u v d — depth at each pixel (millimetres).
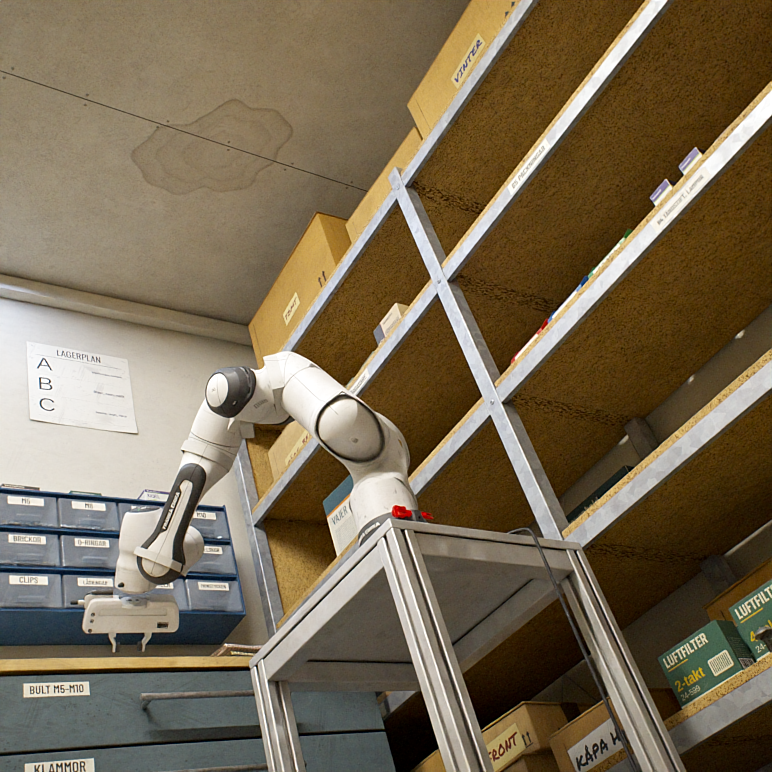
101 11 2379
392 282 2651
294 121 2762
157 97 2591
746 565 1946
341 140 2856
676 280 1829
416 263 2619
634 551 1843
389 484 1654
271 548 2710
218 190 2876
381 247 2538
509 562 1436
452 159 2374
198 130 2701
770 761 1816
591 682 2222
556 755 1735
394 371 2401
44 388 2737
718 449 1616
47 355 2827
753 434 1607
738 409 1473
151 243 2962
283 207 2991
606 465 2287
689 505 1751
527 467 1829
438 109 2396
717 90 1979
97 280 3018
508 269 2224
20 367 2749
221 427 2013
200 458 2011
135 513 2072
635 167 2082
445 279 2146
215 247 3041
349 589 1393
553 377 1968
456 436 2023
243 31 2513
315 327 2708
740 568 1956
